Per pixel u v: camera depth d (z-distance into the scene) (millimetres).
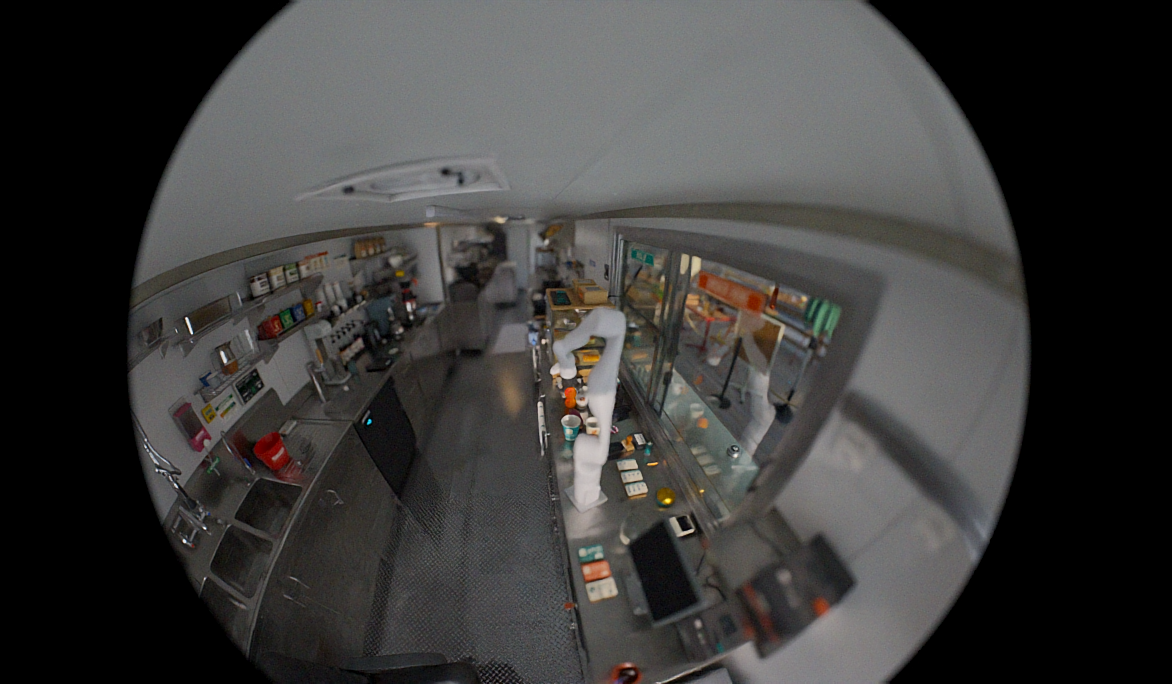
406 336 2318
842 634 190
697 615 465
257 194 247
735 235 615
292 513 632
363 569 944
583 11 88
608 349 845
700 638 406
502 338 4484
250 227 389
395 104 184
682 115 226
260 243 576
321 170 304
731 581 370
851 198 250
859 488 288
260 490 684
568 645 929
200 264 297
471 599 1116
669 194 739
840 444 343
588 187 868
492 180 847
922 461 171
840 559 270
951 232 119
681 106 206
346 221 999
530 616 1072
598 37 115
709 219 712
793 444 464
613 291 1776
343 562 817
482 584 1216
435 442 2281
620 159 463
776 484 496
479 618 1019
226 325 658
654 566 546
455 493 1815
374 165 385
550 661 839
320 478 864
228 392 657
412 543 1369
